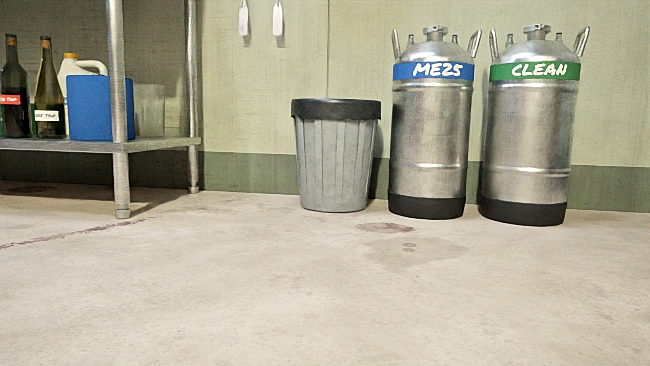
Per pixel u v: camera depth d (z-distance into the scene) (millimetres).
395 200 1406
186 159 1787
